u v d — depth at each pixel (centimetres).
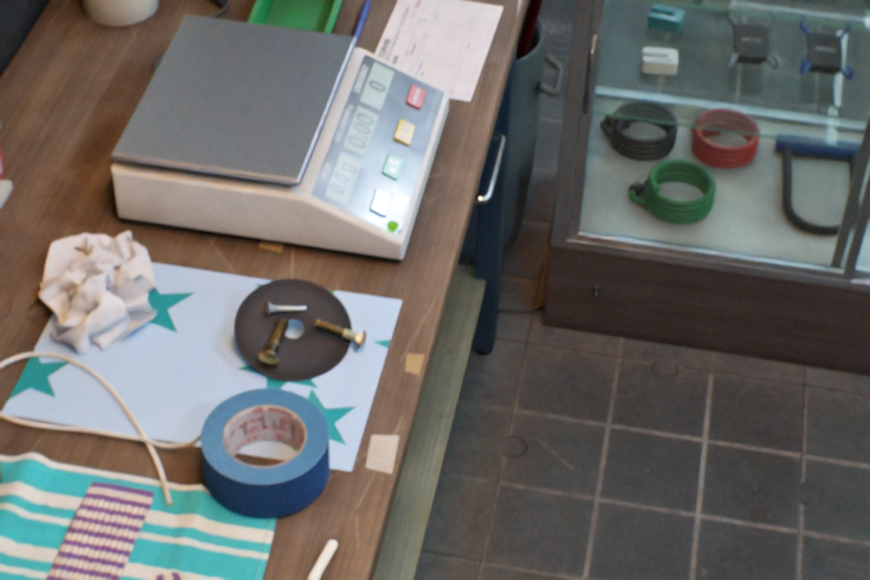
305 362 172.2
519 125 295.0
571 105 268.6
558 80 295.8
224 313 178.1
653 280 290.9
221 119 186.6
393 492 162.2
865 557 266.9
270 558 154.6
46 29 215.7
